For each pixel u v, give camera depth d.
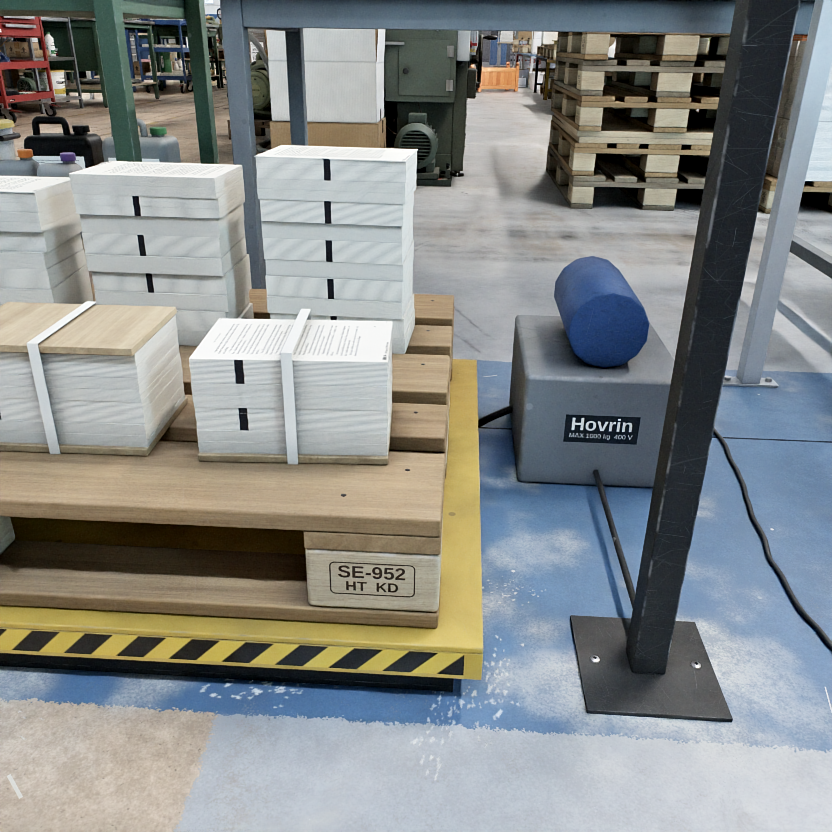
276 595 0.874
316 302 1.200
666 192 3.532
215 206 1.144
